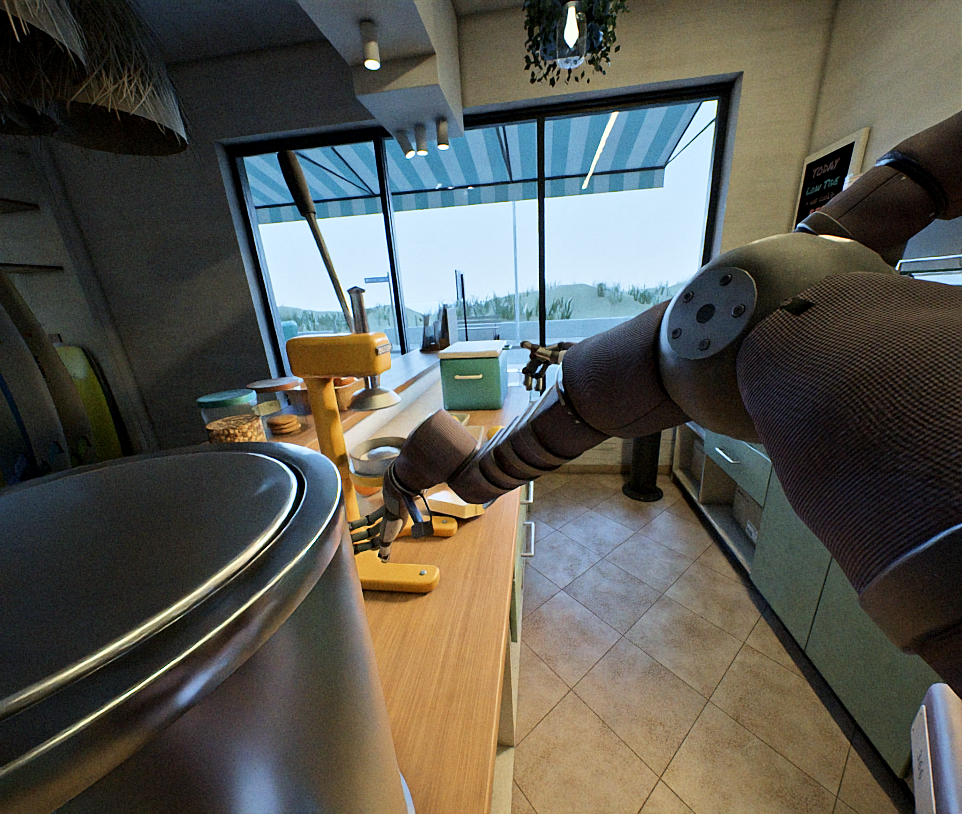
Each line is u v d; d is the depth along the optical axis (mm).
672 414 225
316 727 160
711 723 1173
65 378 2734
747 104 2009
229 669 120
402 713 418
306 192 546
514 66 2087
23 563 149
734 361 150
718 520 2007
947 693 318
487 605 558
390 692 441
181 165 2492
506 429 385
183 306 2822
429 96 1764
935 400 97
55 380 2725
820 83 1944
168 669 105
